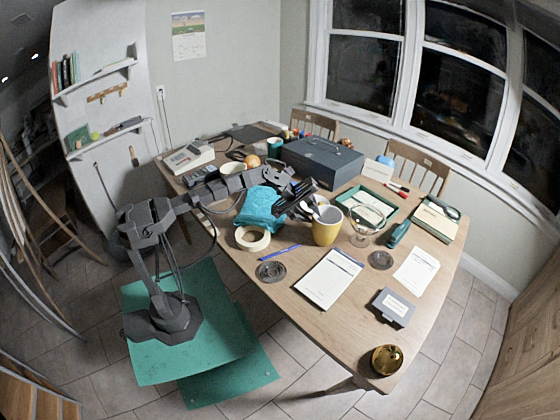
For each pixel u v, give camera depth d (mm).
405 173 1571
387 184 931
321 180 910
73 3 368
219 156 1142
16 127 1624
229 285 1369
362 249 663
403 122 1441
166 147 1658
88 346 820
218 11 1281
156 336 568
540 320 425
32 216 1120
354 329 464
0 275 728
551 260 582
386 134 1536
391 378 352
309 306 518
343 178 909
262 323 1173
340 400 799
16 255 1114
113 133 1121
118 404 583
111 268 1366
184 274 788
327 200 816
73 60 646
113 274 1326
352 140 1821
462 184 1227
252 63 1794
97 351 822
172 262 1482
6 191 453
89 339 865
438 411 590
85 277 1246
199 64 1477
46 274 1131
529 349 373
